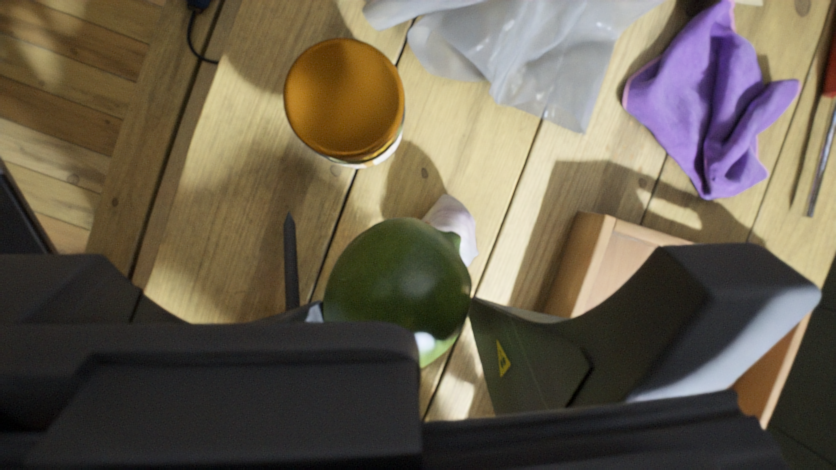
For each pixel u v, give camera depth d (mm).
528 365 88
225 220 268
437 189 288
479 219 295
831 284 1068
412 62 275
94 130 901
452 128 285
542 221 303
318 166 274
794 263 347
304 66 174
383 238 129
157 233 537
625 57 299
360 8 266
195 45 517
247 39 257
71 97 884
